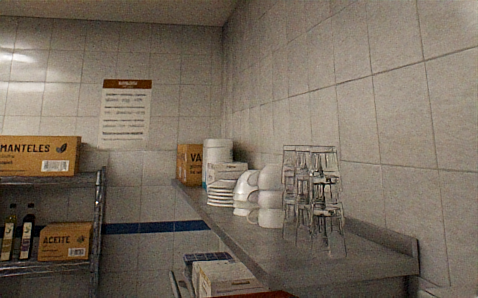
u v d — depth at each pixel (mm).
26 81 2637
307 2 1483
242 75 2340
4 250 2104
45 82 2662
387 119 968
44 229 2178
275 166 1201
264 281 758
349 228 1065
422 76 859
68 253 2140
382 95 994
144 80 2800
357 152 1087
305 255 857
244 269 1458
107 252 2466
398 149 920
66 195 2505
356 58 1123
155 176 2651
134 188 2603
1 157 2176
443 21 810
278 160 1669
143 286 2457
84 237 2177
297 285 753
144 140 2692
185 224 2610
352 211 1090
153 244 2536
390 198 934
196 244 2591
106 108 2695
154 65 2848
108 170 2599
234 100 2489
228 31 2804
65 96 2664
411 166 873
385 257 826
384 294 828
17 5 2527
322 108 1307
